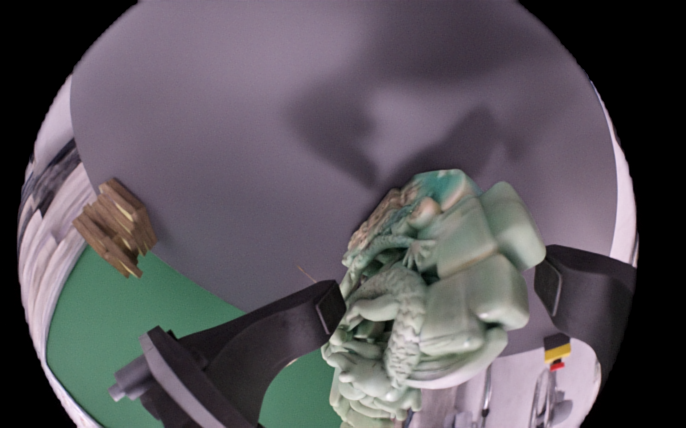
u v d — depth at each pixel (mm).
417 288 62
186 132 123
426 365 51
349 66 72
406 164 106
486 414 439
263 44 67
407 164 106
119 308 371
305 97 90
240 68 79
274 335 67
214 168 149
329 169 125
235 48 69
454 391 712
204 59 74
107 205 203
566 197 69
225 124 113
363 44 61
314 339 73
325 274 237
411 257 75
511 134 66
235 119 109
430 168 102
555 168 62
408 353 56
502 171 84
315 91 86
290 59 73
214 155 138
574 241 84
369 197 133
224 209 192
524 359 589
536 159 67
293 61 74
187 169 158
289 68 78
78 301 270
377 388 57
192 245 305
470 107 67
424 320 55
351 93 83
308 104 93
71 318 229
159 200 221
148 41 51
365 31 55
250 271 303
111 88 79
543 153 62
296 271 253
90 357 235
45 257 233
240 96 95
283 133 111
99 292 337
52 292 179
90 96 77
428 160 99
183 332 476
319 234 181
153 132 127
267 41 65
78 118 103
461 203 62
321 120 99
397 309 64
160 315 451
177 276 529
